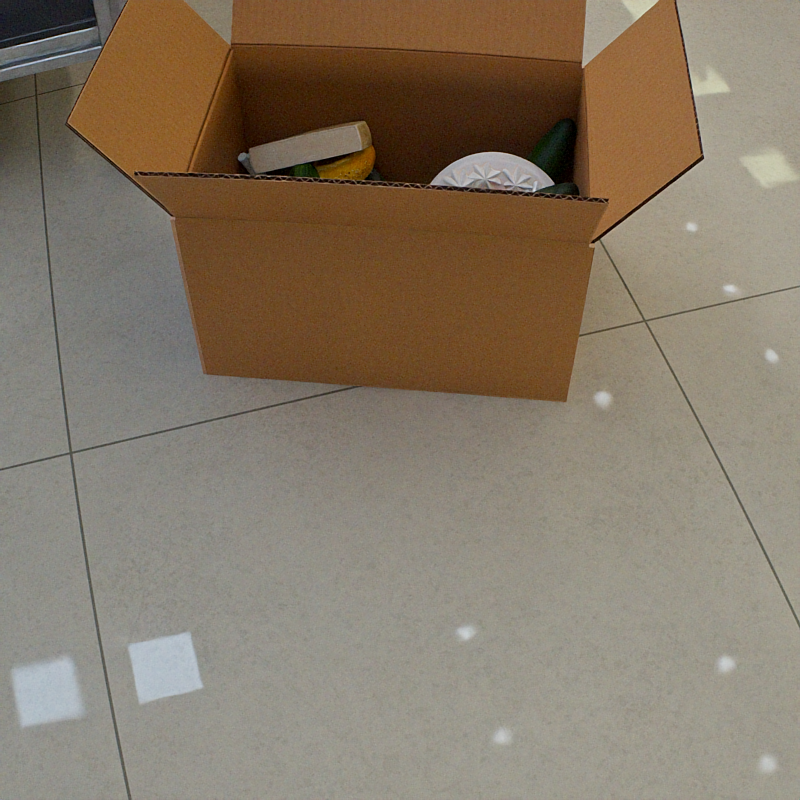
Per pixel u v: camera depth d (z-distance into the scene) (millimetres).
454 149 1190
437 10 1068
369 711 917
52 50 1158
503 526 1022
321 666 942
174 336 1163
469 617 968
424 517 1029
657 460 1062
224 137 1110
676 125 887
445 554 1006
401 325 1037
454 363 1073
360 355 1079
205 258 990
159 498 1045
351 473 1059
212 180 823
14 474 1062
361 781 879
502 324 1020
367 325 1042
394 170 1224
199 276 1010
